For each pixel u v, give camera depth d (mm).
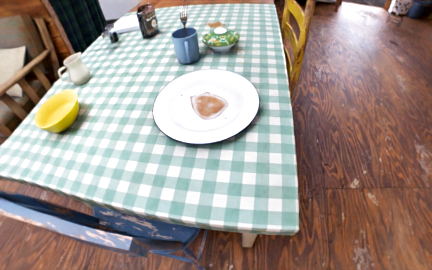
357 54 2027
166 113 519
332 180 1166
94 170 443
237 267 915
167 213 376
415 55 2022
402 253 841
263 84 589
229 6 1019
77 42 1642
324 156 1277
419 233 888
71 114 502
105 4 2603
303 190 1149
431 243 854
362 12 2906
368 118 1444
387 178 1119
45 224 243
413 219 936
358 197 1074
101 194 404
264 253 949
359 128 1392
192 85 594
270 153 445
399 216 959
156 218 396
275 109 525
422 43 2212
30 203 417
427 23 2633
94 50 845
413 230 901
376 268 817
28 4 1220
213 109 533
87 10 1660
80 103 605
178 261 947
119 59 754
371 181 1124
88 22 1694
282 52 693
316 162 1256
